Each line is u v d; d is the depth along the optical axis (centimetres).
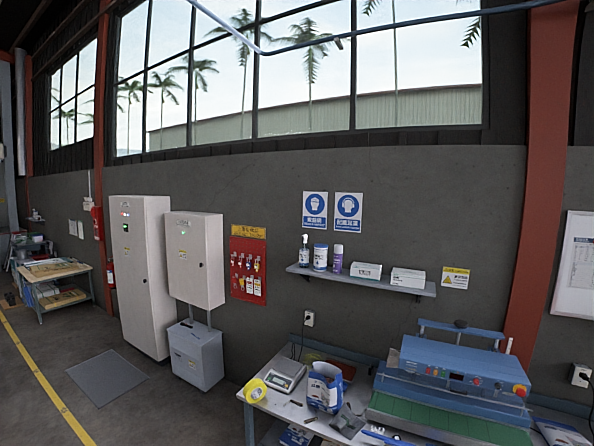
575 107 113.9
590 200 113.8
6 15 418.8
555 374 127.2
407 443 109.5
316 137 191.3
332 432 124.2
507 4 123.1
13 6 397.8
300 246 203.2
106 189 346.5
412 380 143.5
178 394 236.7
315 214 193.9
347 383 160.6
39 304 351.5
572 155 115.8
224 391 246.6
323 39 164.3
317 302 201.2
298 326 212.1
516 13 121.8
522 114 128.3
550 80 114.4
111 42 321.9
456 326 128.3
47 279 338.2
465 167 143.7
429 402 130.6
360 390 155.6
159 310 270.2
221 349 255.3
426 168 154.5
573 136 116.0
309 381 138.4
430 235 157.5
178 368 252.5
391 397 137.9
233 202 231.2
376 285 155.3
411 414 124.4
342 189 182.1
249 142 217.9
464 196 145.8
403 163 160.8
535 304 128.9
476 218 143.7
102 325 350.0
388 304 174.6
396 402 133.8
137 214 254.7
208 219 223.1
